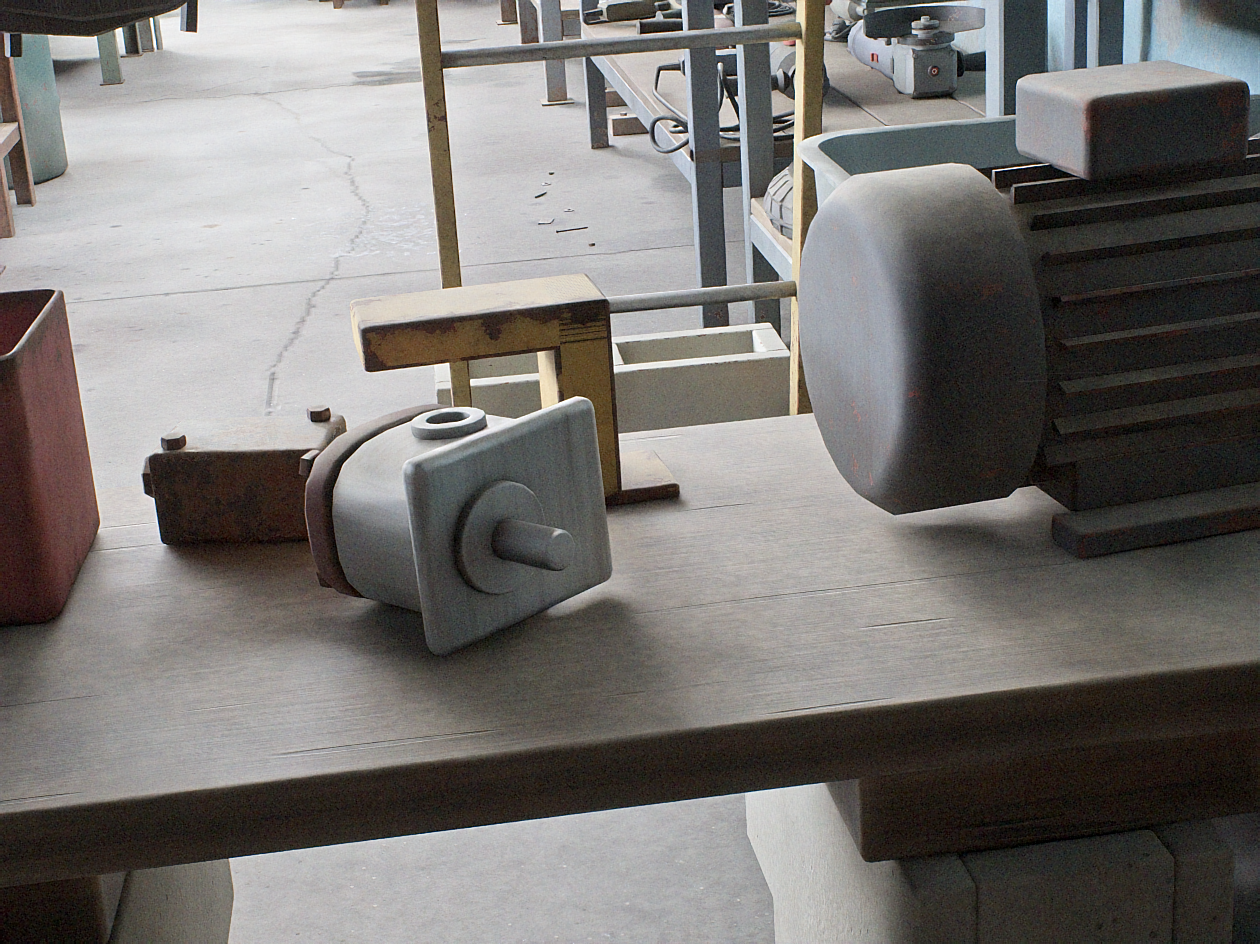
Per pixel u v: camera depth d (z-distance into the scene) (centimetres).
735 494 106.6
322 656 90.8
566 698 85.2
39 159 446.0
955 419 91.9
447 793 81.1
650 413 224.7
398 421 94.3
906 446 93.3
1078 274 93.8
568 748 81.3
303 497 103.1
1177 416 95.9
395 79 556.2
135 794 79.7
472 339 101.6
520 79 543.0
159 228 396.9
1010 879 85.3
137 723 85.6
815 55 195.0
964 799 86.4
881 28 327.8
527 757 81.1
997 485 96.0
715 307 303.6
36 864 79.6
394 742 82.5
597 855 163.8
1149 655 85.5
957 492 95.6
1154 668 84.4
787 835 112.9
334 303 334.0
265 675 89.3
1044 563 95.4
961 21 327.5
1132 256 94.6
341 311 328.9
